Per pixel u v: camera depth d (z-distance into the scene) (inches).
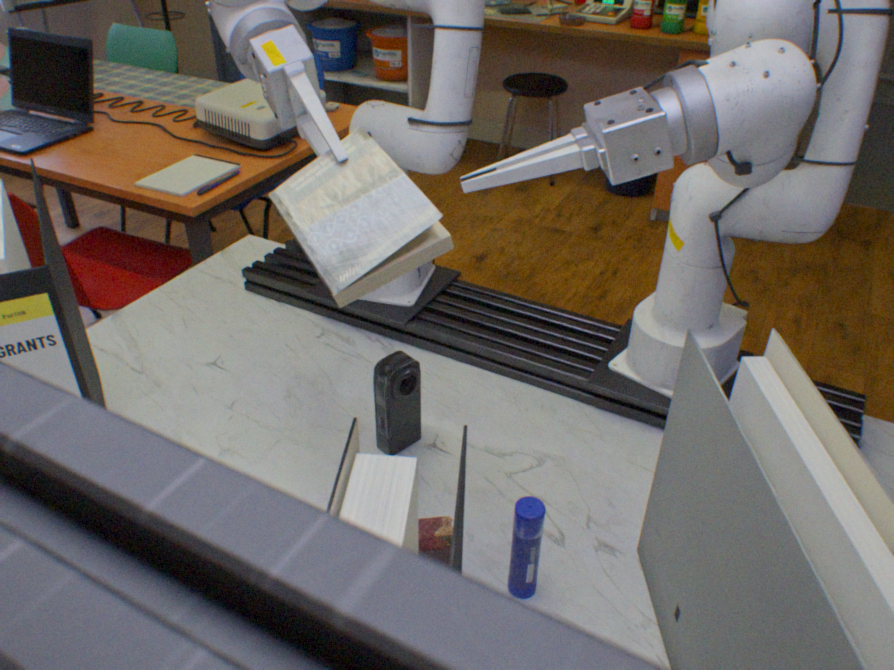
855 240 124.61
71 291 35.68
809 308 106.55
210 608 4.12
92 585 3.82
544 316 43.36
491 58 153.92
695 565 24.11
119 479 4.44
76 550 4.44
